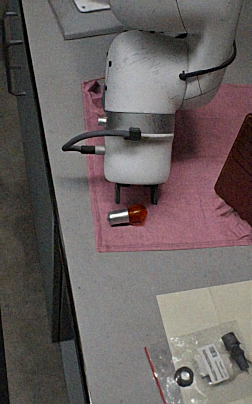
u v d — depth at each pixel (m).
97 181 0.622
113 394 0.494
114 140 0.552
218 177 0.611
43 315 1.433
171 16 0.469
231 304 0.558
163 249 0.584
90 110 0.681
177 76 0.527
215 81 0.531
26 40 0.744
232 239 0.601
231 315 0.551
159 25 0.480
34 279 1.487
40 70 0.712
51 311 1.126
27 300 1.451
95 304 0.541
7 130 1.764
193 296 0.557
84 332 0.523
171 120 0.550
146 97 0.527
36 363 1.362
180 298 0.554
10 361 1.357
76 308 0.536
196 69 0.522
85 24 0.755
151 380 0.506
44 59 0.724
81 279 0.554
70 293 0.546
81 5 0.769
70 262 0.563
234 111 0.712
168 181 0.634
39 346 1.387
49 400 1.317
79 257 0.567
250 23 0.820
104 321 0.532
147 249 0.581
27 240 1.551
